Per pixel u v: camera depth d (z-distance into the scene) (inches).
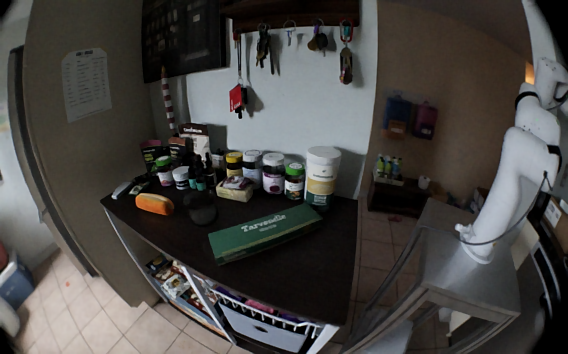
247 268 14.06
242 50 20.64
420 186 59.89
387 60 53.64
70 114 16.31
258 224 17.14
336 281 12.65
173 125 26.93
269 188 22.83
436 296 9.23
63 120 15.39
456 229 12.60
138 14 20.79
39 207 21.24
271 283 12.82
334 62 17.59
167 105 25.17
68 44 11.70
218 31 19.12
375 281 42.61
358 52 16.09
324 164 17.96
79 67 15.25
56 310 19.97
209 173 25.82
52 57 10.03
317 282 12.73
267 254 15.41
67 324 18.82
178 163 27.19
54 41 9.06
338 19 14.79
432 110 49.18
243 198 21.89
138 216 19.13
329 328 10.51
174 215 19.79
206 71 23.77
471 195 56.33
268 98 22.34
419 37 43.82
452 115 50.08
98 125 21.62
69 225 17.92
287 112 22.23
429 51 44.47
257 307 15.20
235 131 26.29
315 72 18.87
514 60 21.31
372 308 30.02
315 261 14.57
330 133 21.30
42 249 32.89
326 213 20.25
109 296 33.51
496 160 44.46
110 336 23.34
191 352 26.62
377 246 54.02
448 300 8.44
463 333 15.65
